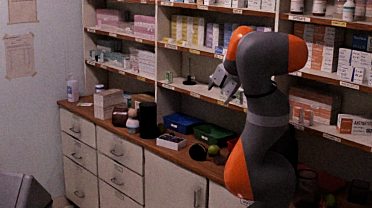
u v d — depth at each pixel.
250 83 1.365
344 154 2.094
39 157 3.326
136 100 2.976
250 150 1.433
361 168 2.038
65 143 3.337
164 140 2.476
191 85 2.656
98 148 2.966
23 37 3.025
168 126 2.766
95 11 3.310
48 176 3.415
